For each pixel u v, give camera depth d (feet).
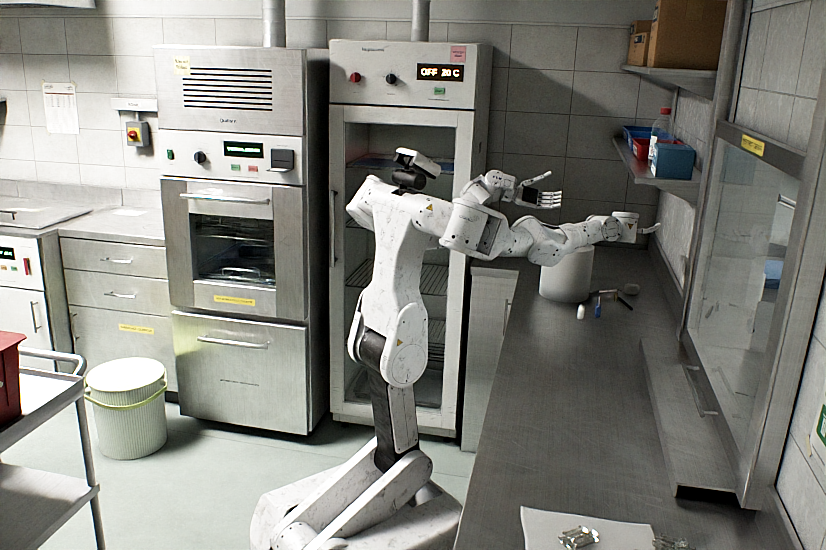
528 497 4.662
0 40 12.250
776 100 5.070
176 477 9.720
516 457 5.127
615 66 10.144
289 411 10.435
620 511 4.538
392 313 6.541
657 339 7.378
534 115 10.615
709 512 4.543
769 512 4.202
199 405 10.779
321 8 10.834
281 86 8.986
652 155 7.548
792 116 4.679
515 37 10.332
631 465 5.063
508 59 10.450
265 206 9.479
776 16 5.233
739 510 4.569
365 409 10.717
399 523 7.060
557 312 8.069
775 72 5.150
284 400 10.394
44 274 10.870
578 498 4.664
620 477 4.912
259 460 10.211
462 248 5.964
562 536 4.272
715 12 6.454
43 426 10.857
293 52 8.815
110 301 11.177
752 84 5.773
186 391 10.753
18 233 10.666
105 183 12.652
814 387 3.859
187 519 8.857
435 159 11.037
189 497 9.297
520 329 7.534
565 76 10.343
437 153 11.001
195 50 9.094
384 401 6.952
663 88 10.088
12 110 12.630
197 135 9.421
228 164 9.449
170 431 10.882
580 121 10.491
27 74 12.335
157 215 12.005
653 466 5.056
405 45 8.954
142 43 11.668
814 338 3.934
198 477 9.743
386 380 6.633
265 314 9.994
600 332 7.520
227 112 9.259
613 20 9.961
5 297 11.118
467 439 10.554
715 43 6.532
